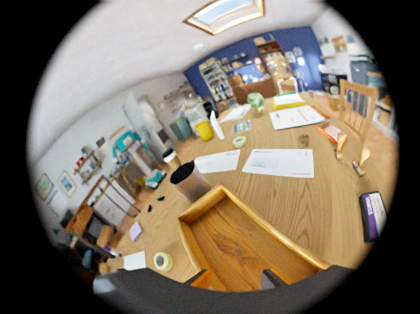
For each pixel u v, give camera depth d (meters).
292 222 0.137
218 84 3.908
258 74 3.037
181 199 0.343
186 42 1.624
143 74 2.079
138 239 0.233
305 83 2.279
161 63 2.124
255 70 2.979
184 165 0.318
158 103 3.126
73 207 0.633
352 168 0.096
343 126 0.182
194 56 2.778
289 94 0.641
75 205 0.704
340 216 0.066
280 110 0.539
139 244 0.212
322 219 0.095
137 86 2.438
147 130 2.226
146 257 0.165
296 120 0.372
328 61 1.043
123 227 1.256
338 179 0.118
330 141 0.199
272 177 0.253
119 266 0.113
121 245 0.208
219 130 0.551
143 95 2.646
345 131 0.166
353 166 0.095
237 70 3.262
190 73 4.020
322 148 0.209
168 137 3.767
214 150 0.516
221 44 2.426
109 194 1.358
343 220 0.056
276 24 1.097
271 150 0.332
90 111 1.286
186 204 0.315
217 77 3.614
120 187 1.615
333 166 0.149
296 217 0.139
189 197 0.271
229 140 0.528
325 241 0.059
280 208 0.177
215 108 4.692
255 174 0.293
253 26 1.355
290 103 0.542
